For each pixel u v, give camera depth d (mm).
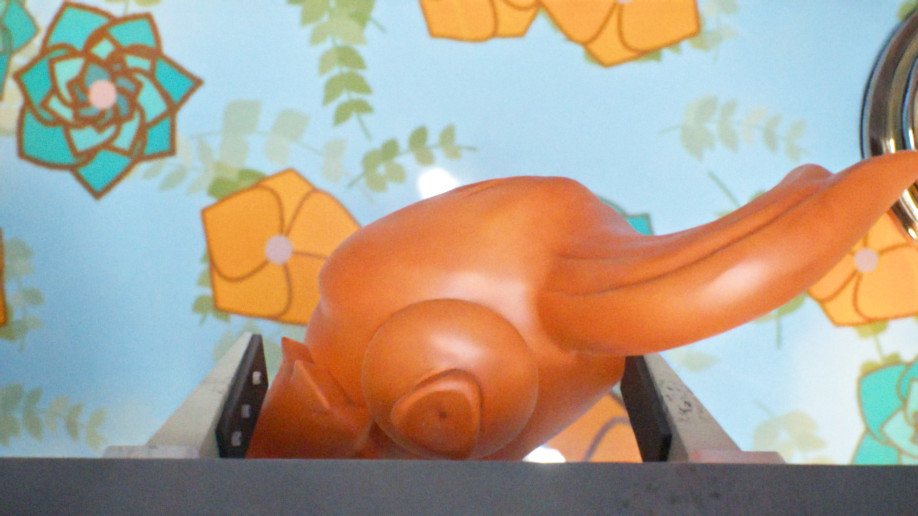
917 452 269
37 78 282
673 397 146
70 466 104
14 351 281
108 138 281
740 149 272
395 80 277
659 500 100
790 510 98
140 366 280
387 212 277
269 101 279
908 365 269
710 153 273
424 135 277
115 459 105
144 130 280
